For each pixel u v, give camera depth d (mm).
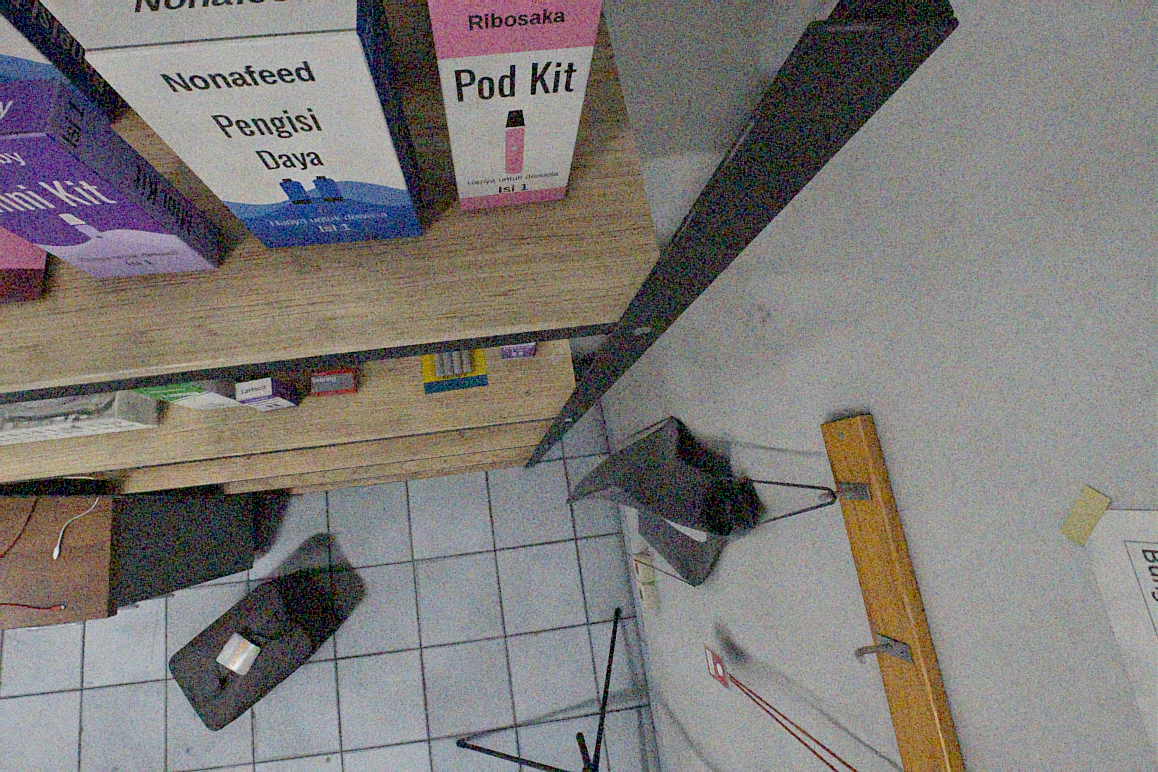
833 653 632
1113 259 297
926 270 436
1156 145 270
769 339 708
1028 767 384
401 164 222
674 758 1438
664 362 1161
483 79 194
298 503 1785
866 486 517
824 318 584
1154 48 264
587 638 1712
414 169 265
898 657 492
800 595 698
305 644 1424
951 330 418
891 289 478
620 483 1037
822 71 108
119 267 257
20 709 1583
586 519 1809
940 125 403
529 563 1765
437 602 1722
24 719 1577
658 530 1334
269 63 159
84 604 1003
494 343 293
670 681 1397
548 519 1805
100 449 591
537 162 251
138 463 589
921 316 447
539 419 636
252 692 1383
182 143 189
